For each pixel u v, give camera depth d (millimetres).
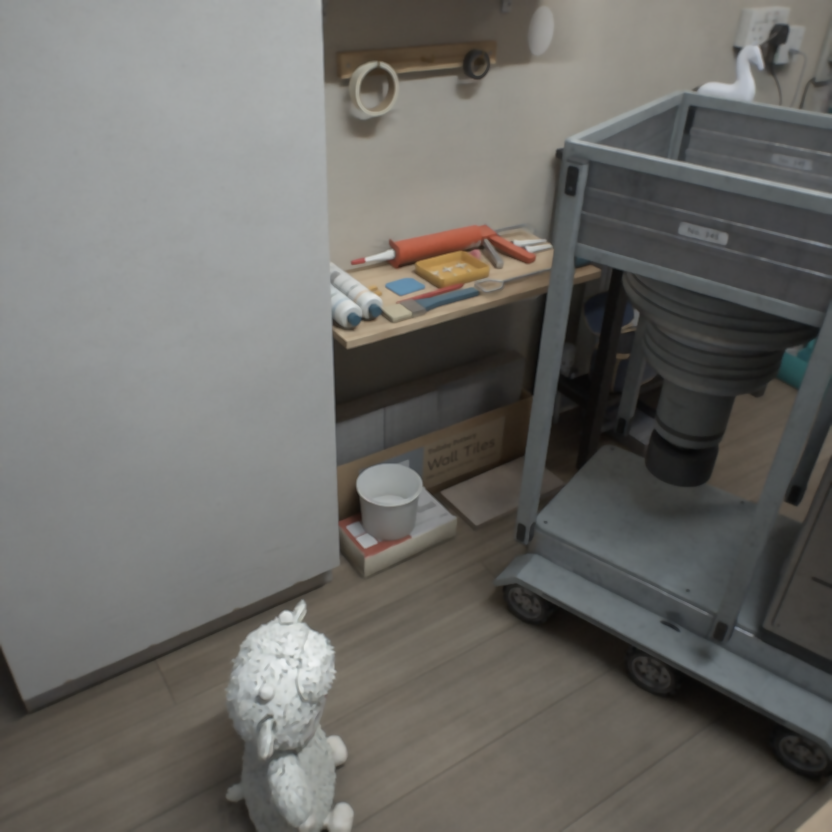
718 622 1359
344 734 1457
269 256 1232
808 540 1247
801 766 1404
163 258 1138
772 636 1378
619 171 1132
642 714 1513
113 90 993
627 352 2173
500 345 2086
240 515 1465
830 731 1331
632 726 1491
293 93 1125
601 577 1573
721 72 2042
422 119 1613
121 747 1420
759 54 1816
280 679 1119
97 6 939
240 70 1068
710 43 1967
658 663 1512
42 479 1204
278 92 1112
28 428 1151
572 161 1147
